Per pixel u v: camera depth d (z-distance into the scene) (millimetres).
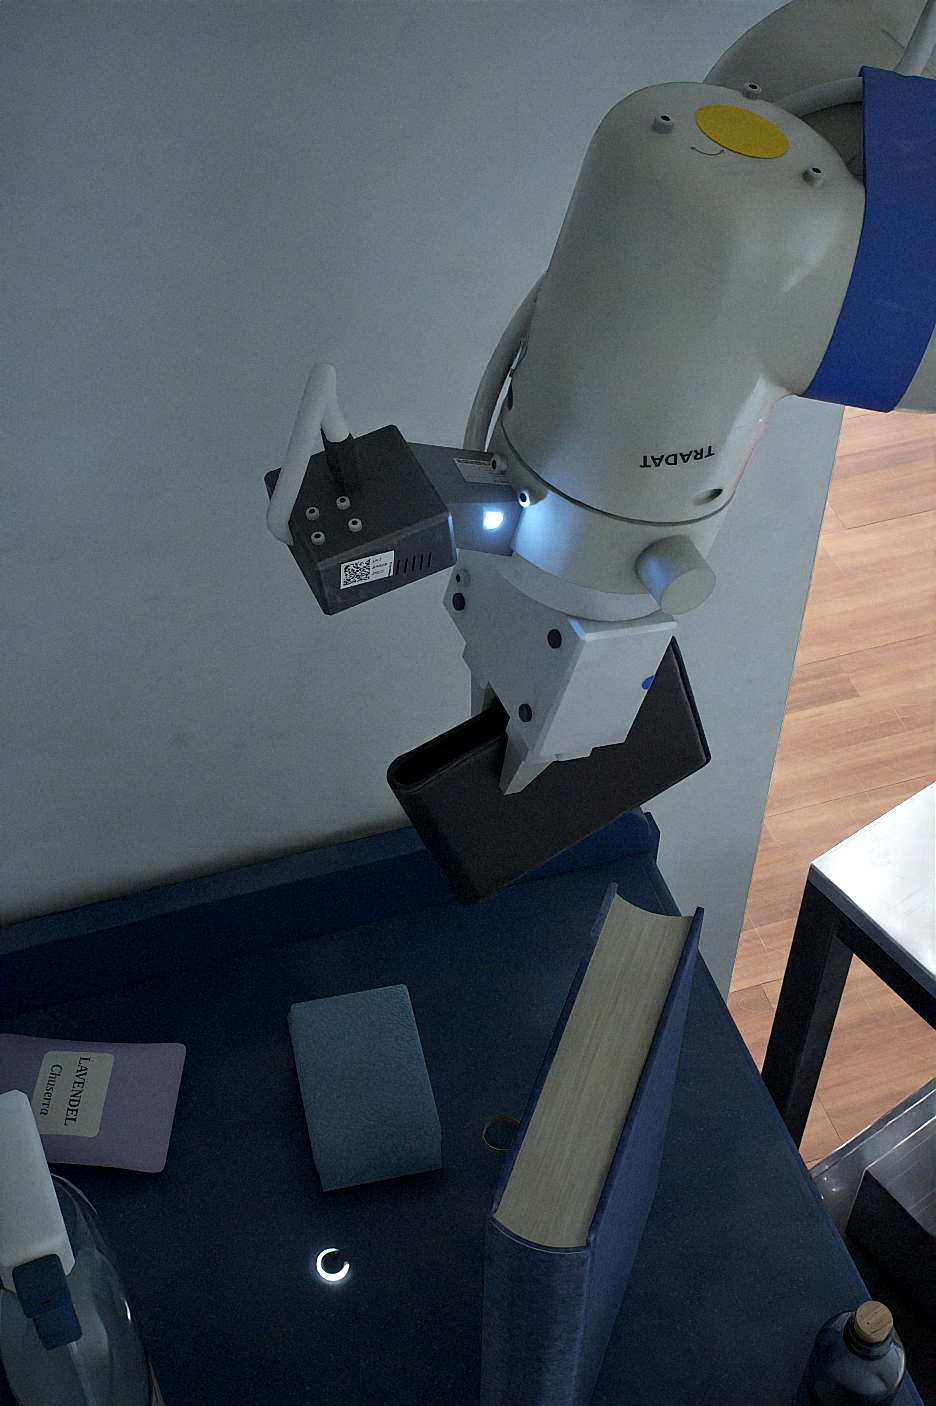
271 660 916
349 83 707
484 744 649
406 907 1046
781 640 1032
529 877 1063
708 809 1126
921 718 2126
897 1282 1432
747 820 1148
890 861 1138
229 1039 994
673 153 484
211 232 734
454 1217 928
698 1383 873
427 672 959
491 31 710
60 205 705
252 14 675
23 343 743
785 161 494
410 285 782
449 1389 870
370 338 795
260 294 762
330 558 524
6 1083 957
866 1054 1833
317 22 685
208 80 688
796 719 2124
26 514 805
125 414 784
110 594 853
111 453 796
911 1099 1568
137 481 811
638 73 744
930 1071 1821
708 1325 892
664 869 1158
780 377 521
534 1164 690
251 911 1004
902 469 2411
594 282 505
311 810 1009
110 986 1012
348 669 938
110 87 678
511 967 1026
